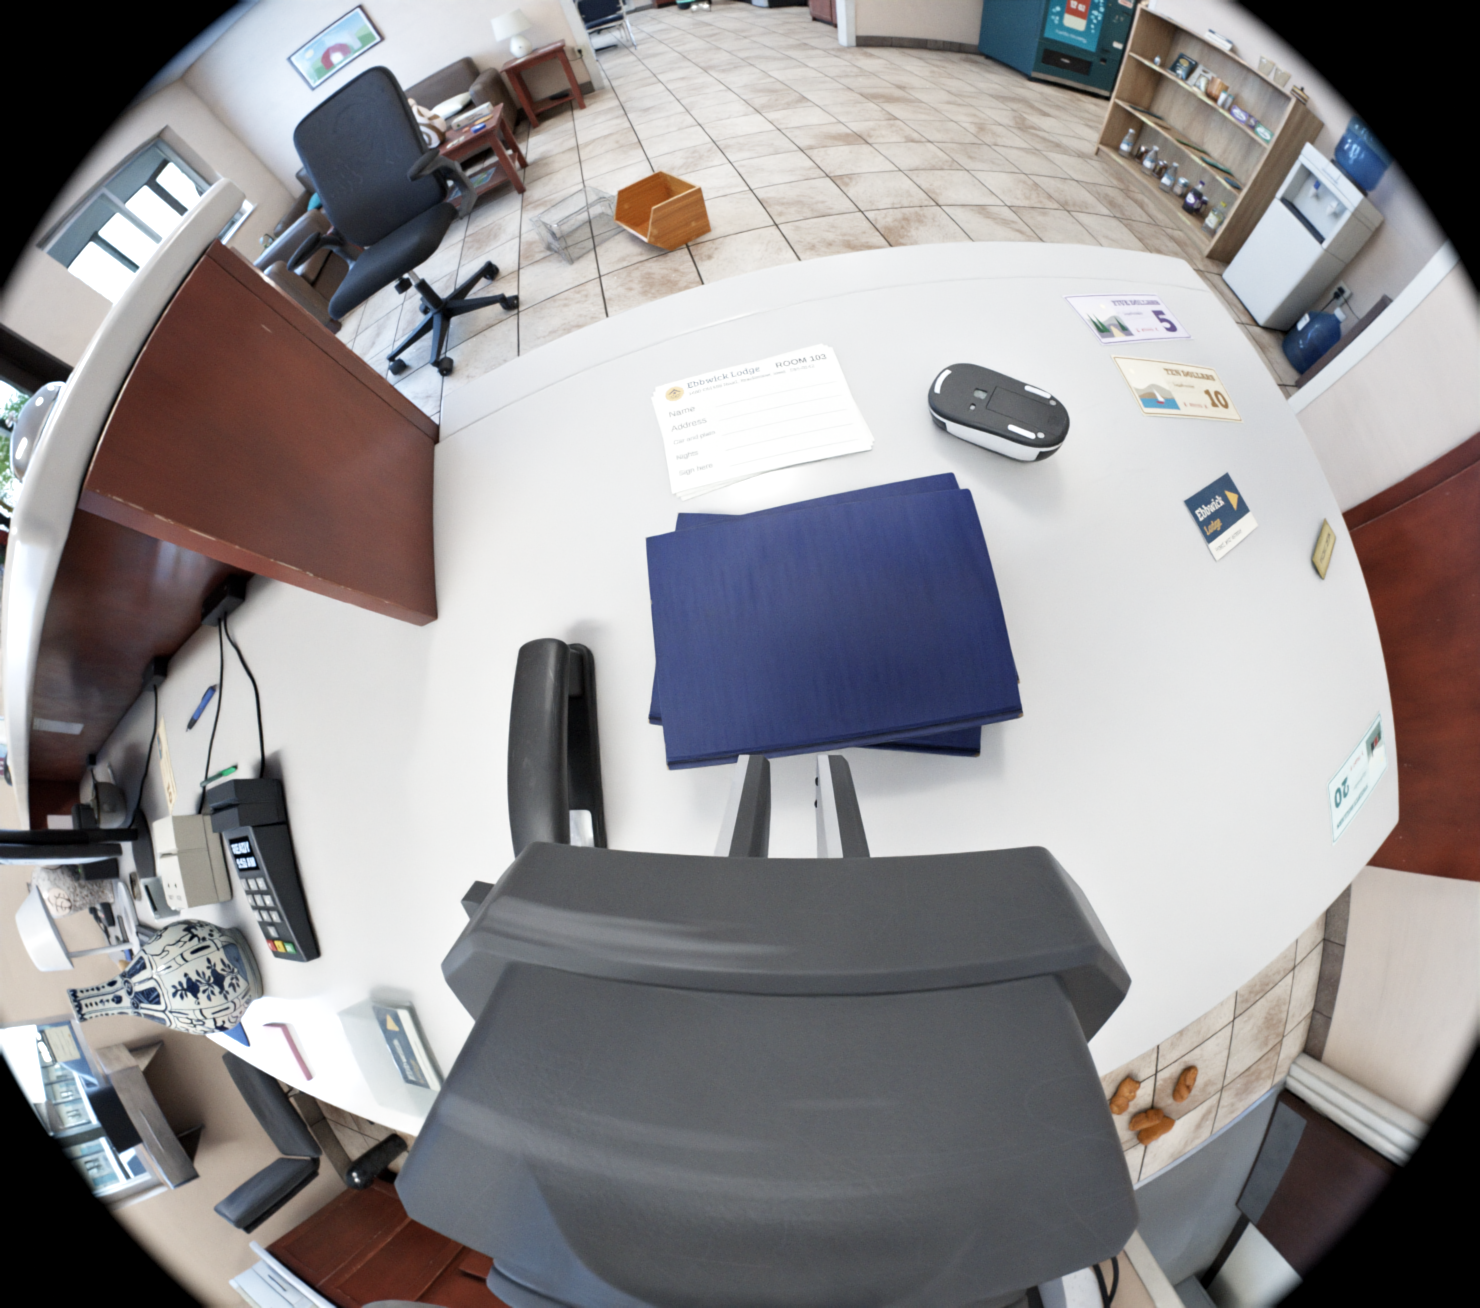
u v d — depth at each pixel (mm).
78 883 327
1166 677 248
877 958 53
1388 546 412
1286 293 693
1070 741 255
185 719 393
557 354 352
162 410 97
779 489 303
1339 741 205
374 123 586
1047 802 252
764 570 252
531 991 52
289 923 288
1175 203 993
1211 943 211
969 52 1508
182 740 391
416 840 307
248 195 1033
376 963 299
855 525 248
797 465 304
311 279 1309
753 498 305
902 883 65
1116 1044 213
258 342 155
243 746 358
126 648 336
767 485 305
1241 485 251
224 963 271
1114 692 254
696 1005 51
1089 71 1055
